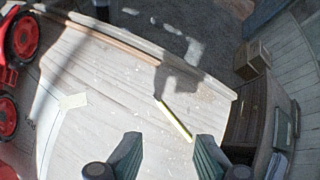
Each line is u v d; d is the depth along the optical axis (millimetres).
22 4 123
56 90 140
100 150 140
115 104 163
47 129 121
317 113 399
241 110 642
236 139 605
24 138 98
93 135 143
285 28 957
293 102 570
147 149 158
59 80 146
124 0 1377
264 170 378
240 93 764
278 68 1034
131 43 190
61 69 150
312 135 389
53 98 136
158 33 1339
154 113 174
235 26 1909
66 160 120
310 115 473
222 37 1651
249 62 1265
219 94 212
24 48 102
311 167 266
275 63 1102
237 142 590
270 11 1142
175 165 161
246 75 1440
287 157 460
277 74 1032
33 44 123
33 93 124
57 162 113
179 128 170
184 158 167
